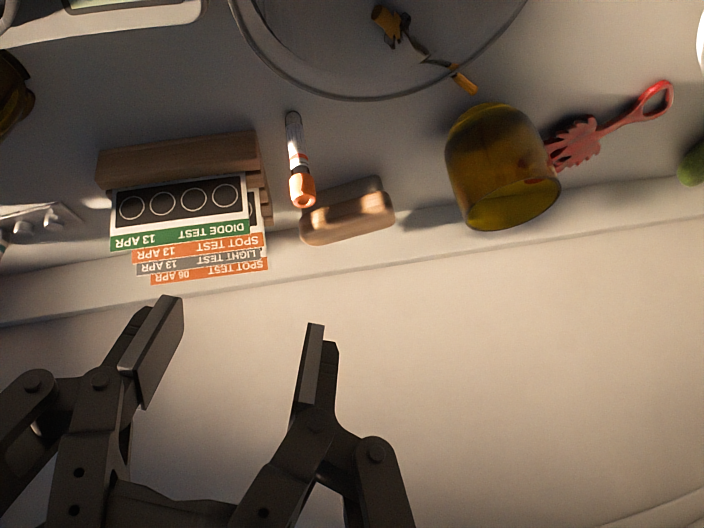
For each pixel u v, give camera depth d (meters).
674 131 0.379
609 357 0.395
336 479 0.114
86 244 0.410
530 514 0.342
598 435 0.366
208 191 0.301
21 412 0.097
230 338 0.415
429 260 0.441
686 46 0.273
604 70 0.295
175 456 0.371
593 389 0.383
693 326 0.404
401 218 0.448
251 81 0.265
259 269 0.353
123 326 0.423
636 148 0.401
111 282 0.428
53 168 0.301
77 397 0.105
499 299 0.424
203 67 0.248
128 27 0.180
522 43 0.265
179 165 0.289
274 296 0.432
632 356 0.394
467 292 0.428
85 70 0.231
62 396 0.109
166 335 0.139
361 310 0.423
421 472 0.361
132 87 0.250
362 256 0.431
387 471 0.107
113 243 0.286
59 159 0.294
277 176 0.362
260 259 0.333
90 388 0.108
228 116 0.289
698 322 0.405
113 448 0.097
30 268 0.432
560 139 0.352
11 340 0.420
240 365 0.404
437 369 0.397
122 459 0.106
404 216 0.449
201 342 0.414
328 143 0.333
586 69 0.292
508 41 0.262
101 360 0.409
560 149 0.369
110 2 0.165
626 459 0.356
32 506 0.351
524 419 0.375
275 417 0.383
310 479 0.101
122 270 0.433
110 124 0.274
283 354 0.407
